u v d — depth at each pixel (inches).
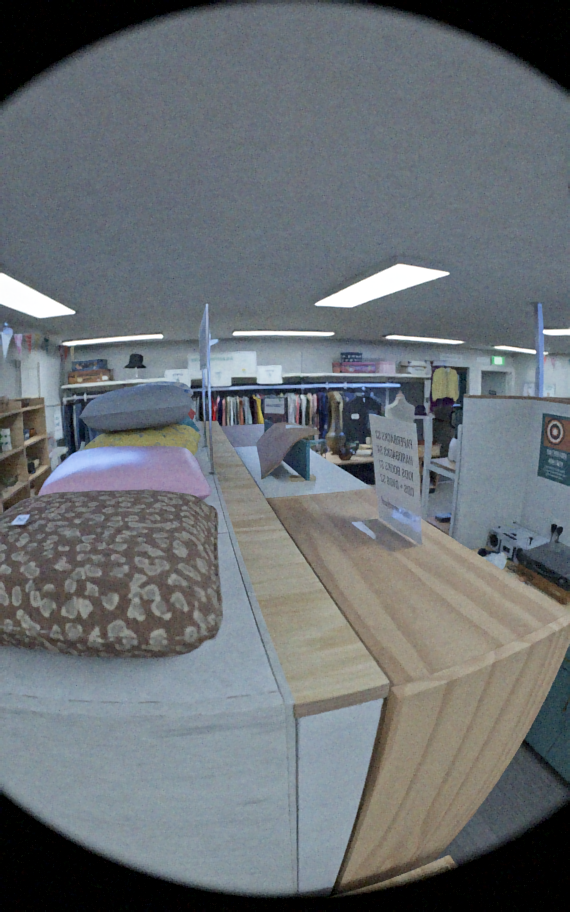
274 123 22.39
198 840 12.09
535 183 26.19
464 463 84.89
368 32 11.71
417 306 107.12
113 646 11.10
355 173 30.91
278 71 15.91
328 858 15.26
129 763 10.24
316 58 14.54
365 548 26.10
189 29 11.06
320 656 13.76
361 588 20.96
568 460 76.32
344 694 11.62
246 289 87.36
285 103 19.68
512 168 24.71
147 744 10.25
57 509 16.31
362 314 128.89
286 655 13.86
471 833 38.84
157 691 11.34
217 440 61.90
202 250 55.30
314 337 223.88
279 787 12.12
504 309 97.16
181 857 12.29
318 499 36.74
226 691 11.68
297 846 14.30
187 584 12.55
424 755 14.02
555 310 86.49
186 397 40.42
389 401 248.15
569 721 46.29
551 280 59.11
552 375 234.71
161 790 10.83
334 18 10.75
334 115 21.16
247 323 152.82
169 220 41.40
